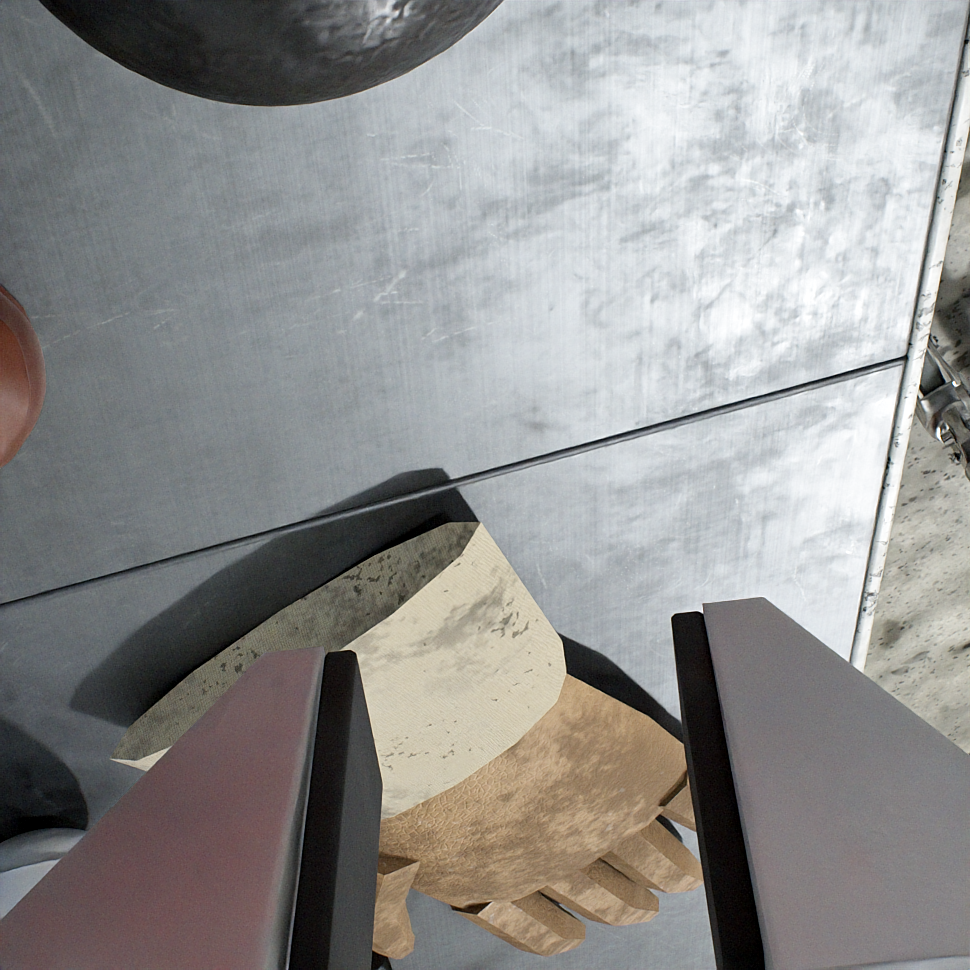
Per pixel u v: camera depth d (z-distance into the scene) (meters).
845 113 0.475
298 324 0.473
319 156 0.435
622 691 0.648
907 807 0.096
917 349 0.555
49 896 0.099
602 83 0.444
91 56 0.397
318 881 0.102
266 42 0.307
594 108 0.449
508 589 0.556
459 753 0.595
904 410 0.576
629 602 0.609
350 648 0.541
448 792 0.607
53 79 0.399
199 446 0.495
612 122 0.454
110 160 0.419
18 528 0.498
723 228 0.493
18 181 0.415
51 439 0.477
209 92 0.325
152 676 0.563
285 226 0.448
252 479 0.511
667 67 0.447
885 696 0.106
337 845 0.105
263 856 0.100
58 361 0.458
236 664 0.557
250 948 0.093
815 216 0.500
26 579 0.514
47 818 0.601
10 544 0.501
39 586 0.517
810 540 0.613
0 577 0.510
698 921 0.804
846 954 0.087
